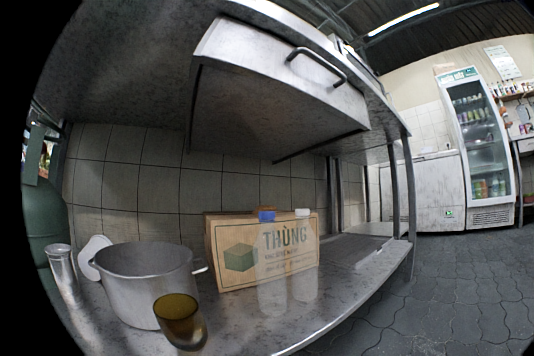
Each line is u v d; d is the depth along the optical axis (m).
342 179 1.153
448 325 0.203
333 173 1.093
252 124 0.359
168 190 0.512
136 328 0.074
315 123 0.371
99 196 0.275
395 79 2.099
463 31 0.904
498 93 0.743
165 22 0.112
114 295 0.075
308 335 0.182
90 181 0.243
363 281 0.365
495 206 0.719
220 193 0.667
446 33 1.190
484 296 0.210
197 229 0.572
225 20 0.149
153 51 0.159
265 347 0.148
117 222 0.326
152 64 0.190
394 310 0.398
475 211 0.895
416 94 1.844
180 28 0.141
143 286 0.120
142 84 0.230
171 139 0.535
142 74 0.200
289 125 0.378
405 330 0.275
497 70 0.676
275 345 0.155
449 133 1.498
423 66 1.668
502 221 0.627
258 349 0.141
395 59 2.083
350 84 0.355
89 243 0.124
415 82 1.828
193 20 0.137
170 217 0.502
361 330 0.337
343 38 3.065
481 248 0.562
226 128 0.365
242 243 0.364
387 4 1.779
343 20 2.443
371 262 0.489
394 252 0.542
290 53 0.212
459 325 0.174
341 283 0.371
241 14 0.157
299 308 0.268
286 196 0.902
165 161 0.513
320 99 0.262
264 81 0.205
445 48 1.307
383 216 1.637
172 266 0.298
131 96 0.248
